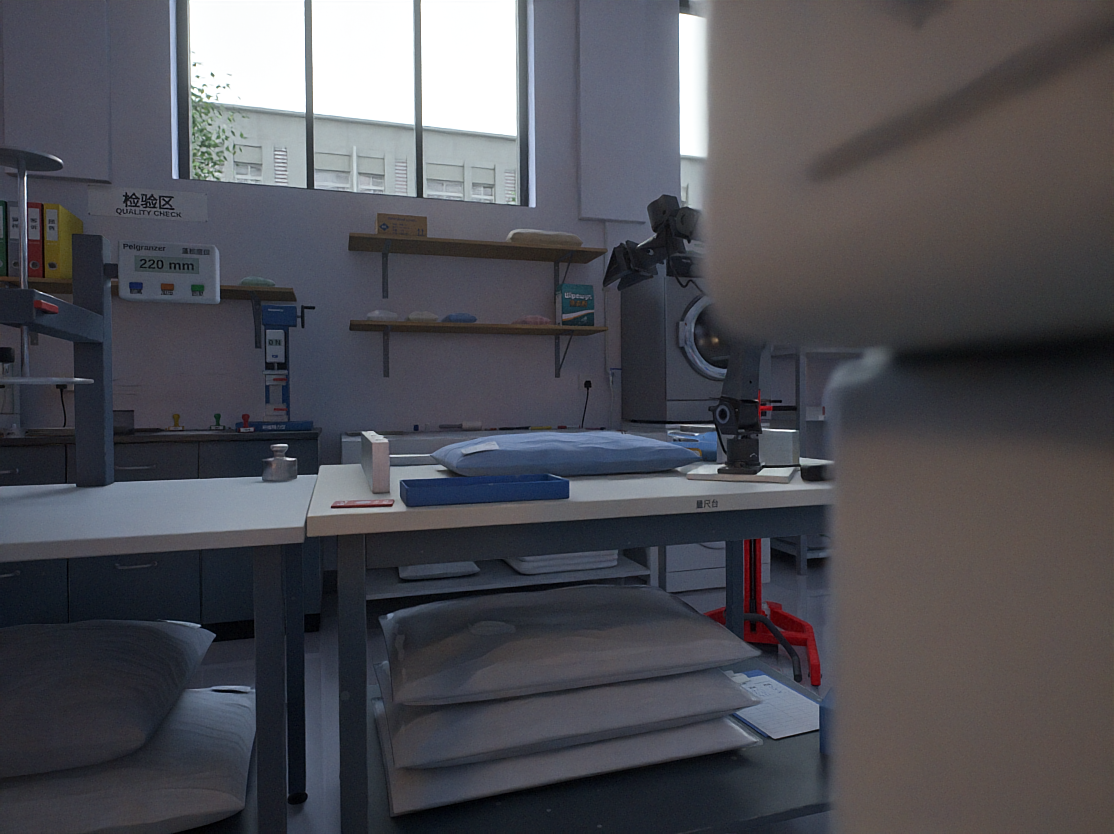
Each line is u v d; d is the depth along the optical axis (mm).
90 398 1534
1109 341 86
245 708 1432
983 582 99
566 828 1194
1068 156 58
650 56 4046
